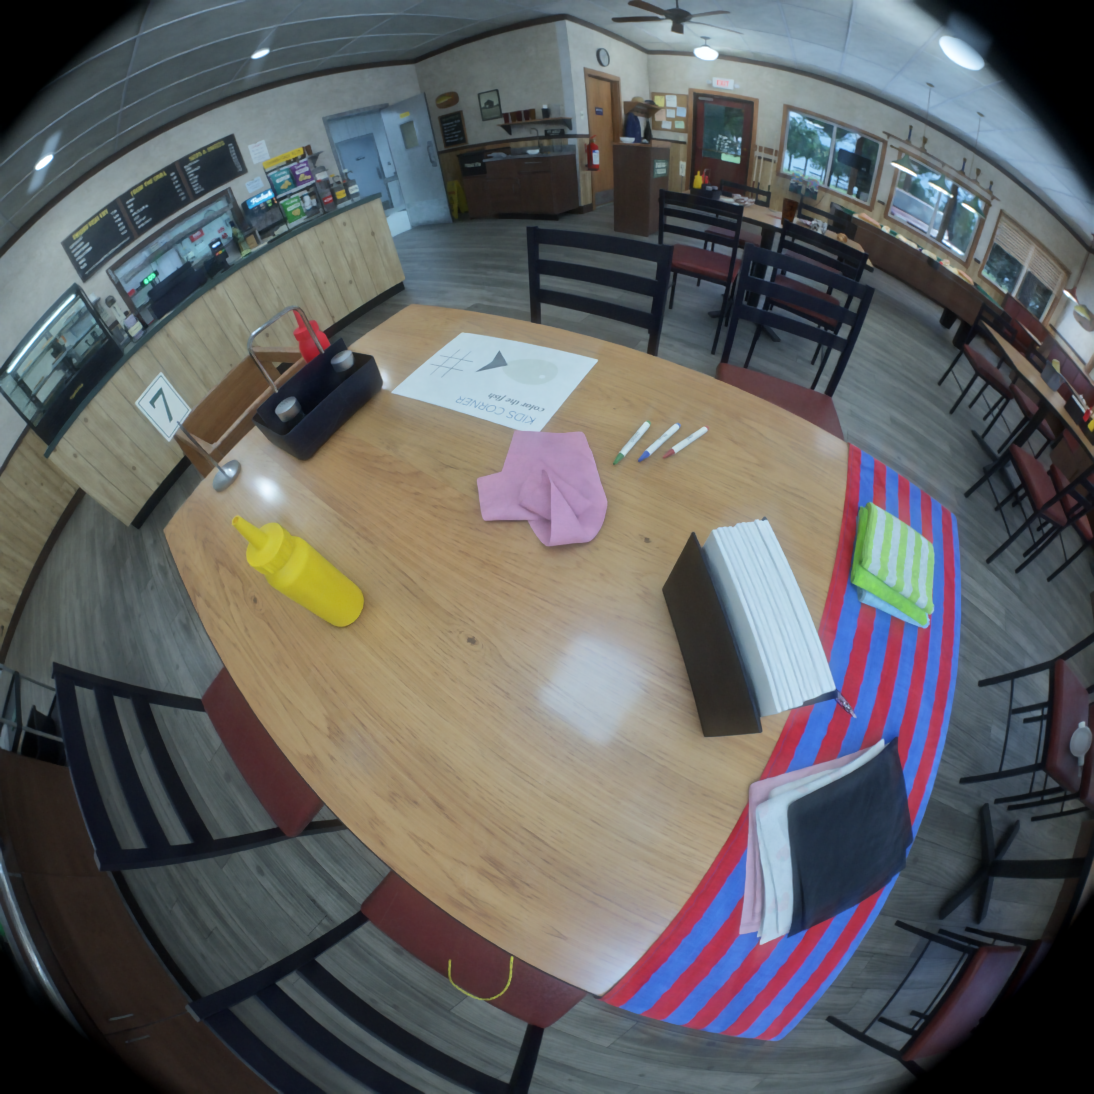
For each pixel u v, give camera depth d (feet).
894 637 0.927
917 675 0.834
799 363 5.483
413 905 1.325
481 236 10.889
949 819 1.607
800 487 1.294
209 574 1.409
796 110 5.996
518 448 1.528
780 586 0.715
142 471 5.030
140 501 5.204
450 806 0.896
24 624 4.721
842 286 2.000
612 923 0.666
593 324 6.405
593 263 8.261
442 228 12.663
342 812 0.889
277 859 2.505
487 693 1.061
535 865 0.789
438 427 1.662
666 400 1.605
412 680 1.100
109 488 4.417
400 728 1.025
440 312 2.328
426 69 7.112
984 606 2.725
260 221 8.161
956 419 4.557
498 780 0.928
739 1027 0.329
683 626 1.007
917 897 1.238
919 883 1.340
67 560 5.613
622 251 2.262
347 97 6.620
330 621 1.155
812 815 0.681
